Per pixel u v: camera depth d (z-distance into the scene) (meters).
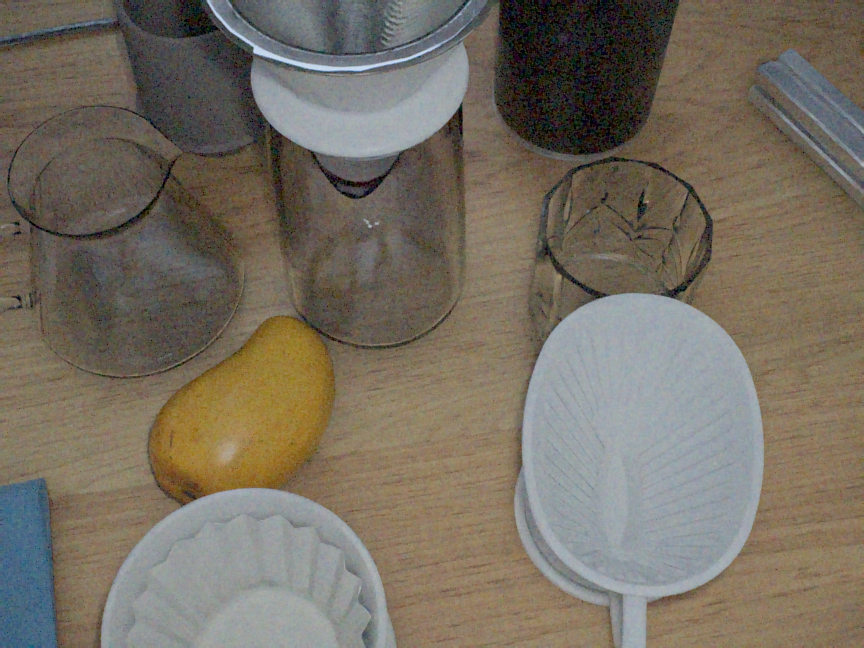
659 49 0.623
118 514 0.573
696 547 0.485
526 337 0.624
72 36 0.730
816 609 0.552
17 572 0.546
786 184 0.676
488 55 0.724
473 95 0.708
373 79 0.409
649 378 0.544
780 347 0.622
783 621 0.549
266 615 0.536
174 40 0.583
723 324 0.629
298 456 0.549
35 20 0.737
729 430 0.503
